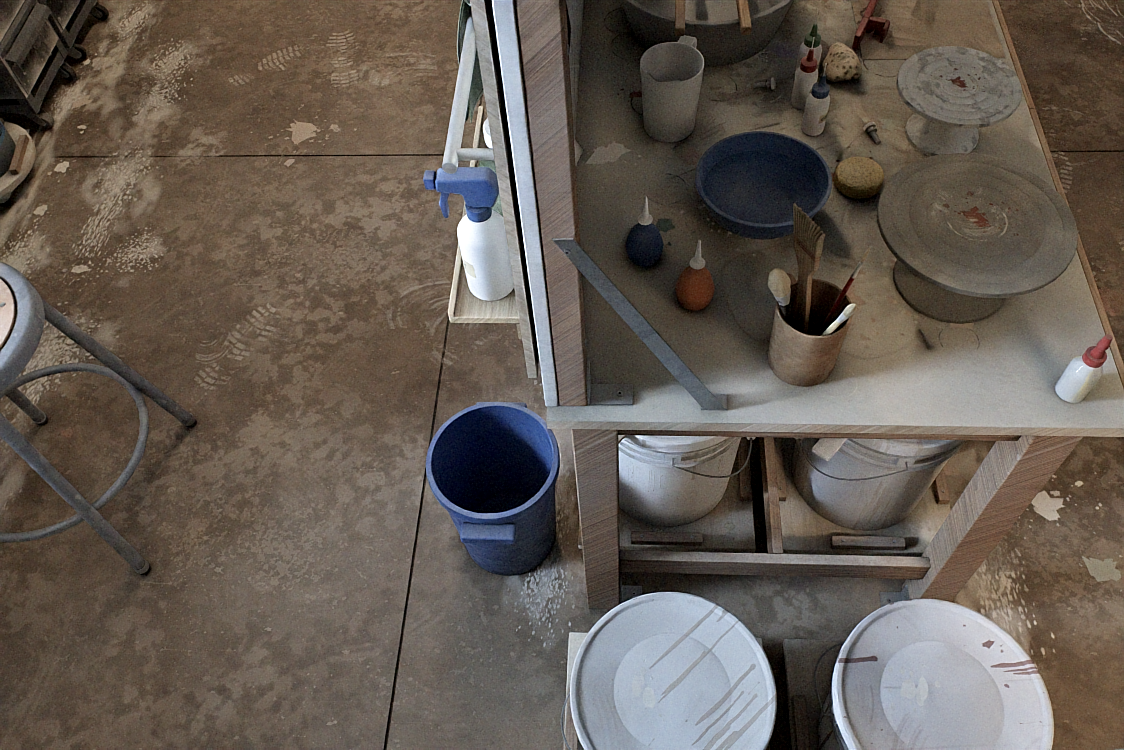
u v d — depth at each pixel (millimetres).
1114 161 2510
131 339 2339
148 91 2881
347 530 2015
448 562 1962
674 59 1483
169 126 2784
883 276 1339
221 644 1888
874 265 1351
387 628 1889
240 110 2809
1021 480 1368
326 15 3053
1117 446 2035
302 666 1854
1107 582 1867
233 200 2596
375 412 2181
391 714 1797
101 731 1803
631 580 1920
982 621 1461
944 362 1252
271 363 2275
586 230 1417
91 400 2241
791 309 1236
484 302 1167
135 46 3012
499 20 757
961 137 1461
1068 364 1240
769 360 1255
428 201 2556
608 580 1762
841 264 1355
